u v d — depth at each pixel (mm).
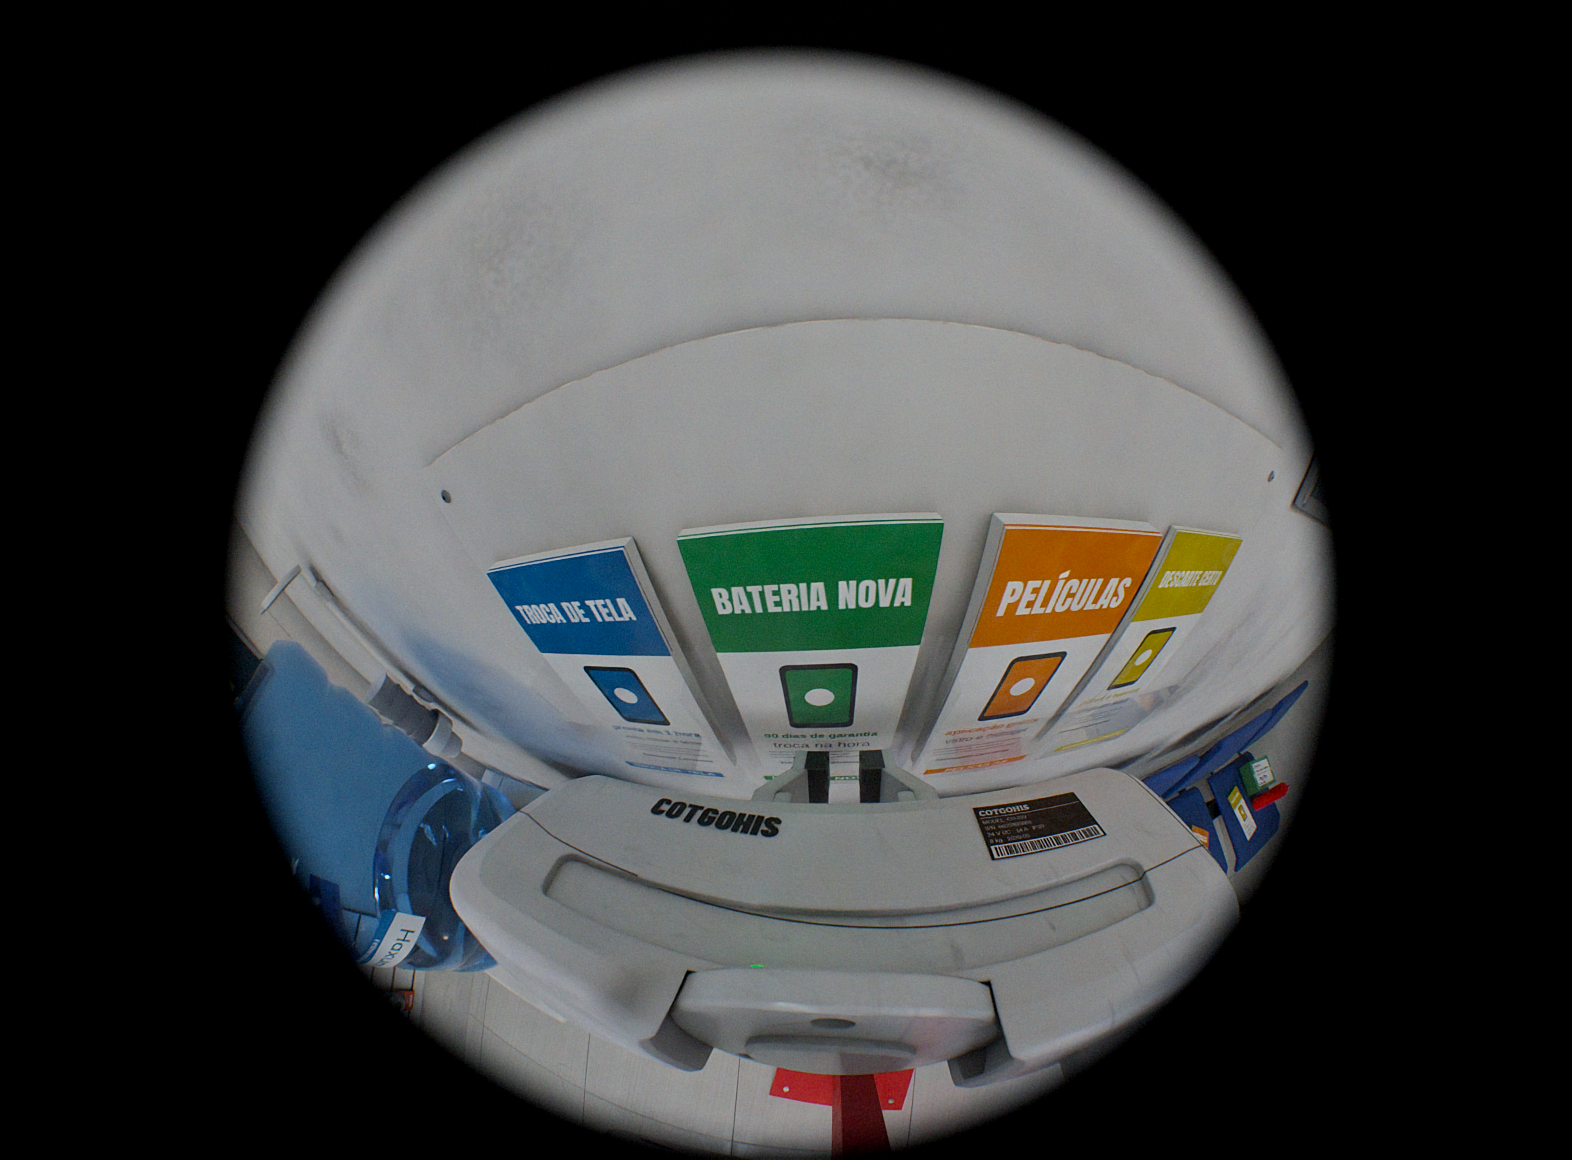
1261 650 163
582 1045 377
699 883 56
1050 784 69
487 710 360
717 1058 423
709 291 68
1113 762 443
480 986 437
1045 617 123
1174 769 314
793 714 190
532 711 316
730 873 60
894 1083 289
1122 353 56
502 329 67
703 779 414
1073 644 132
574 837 66
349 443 79
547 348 76
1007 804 67
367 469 95
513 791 378
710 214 50
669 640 159
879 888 52
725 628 146
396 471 101
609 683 184
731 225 53
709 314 74
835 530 111
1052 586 112
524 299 61
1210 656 174
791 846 68
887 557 116
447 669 281
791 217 51
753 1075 371
